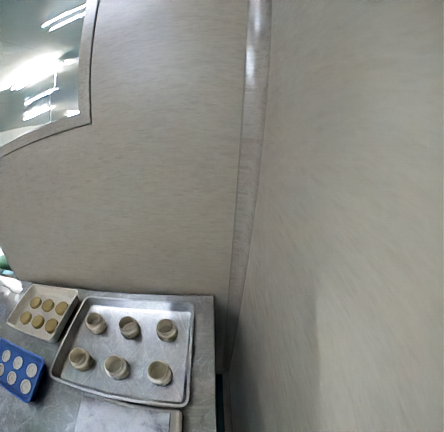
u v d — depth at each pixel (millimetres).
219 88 298
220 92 303
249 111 325
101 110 294
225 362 971
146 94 291
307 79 141
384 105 65
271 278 294
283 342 226
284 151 229
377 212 88
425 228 56
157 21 193
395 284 74
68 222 438
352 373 94
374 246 91
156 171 389
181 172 395
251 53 254
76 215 429
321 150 142
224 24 212
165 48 237
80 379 314
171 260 533
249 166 389
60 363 319
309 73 134
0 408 137
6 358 261
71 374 317
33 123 4134
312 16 88
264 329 320
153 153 365
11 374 233
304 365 163
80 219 437
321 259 151
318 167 150
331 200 135
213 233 489
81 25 702
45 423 183
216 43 240
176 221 463
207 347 448
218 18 202
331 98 113
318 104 133
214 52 252
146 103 302
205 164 388
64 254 499
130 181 395
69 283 575
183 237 491
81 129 309
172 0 161
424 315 53
